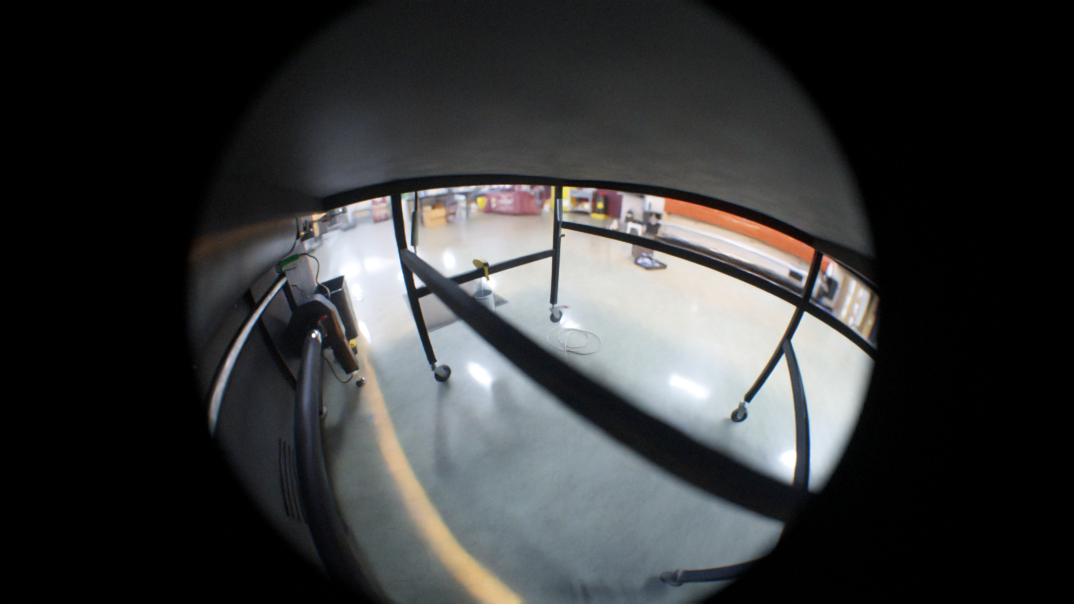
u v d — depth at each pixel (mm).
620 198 6819
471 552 320
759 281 482
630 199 4947
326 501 139
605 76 66
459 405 851
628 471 570
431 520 397
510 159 378
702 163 185
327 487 171
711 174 225
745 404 579
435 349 1171
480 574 251
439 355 1129
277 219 141
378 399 809
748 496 57
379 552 221
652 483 506
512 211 6812
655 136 145
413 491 478
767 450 412
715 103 53
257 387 232
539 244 3290
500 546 351
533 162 426
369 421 693
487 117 136
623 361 1096
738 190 258
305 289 874
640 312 1545
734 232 2865
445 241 3618
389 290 1864
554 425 780
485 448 680
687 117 85
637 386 934
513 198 6591
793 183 84
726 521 249
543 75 72
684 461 107
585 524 416
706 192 463
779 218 340
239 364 179
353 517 299
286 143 52
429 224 5280
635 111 102
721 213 2810
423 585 164
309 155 93
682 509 378
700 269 2575
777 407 577
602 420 163
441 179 632
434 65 51
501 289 1876
